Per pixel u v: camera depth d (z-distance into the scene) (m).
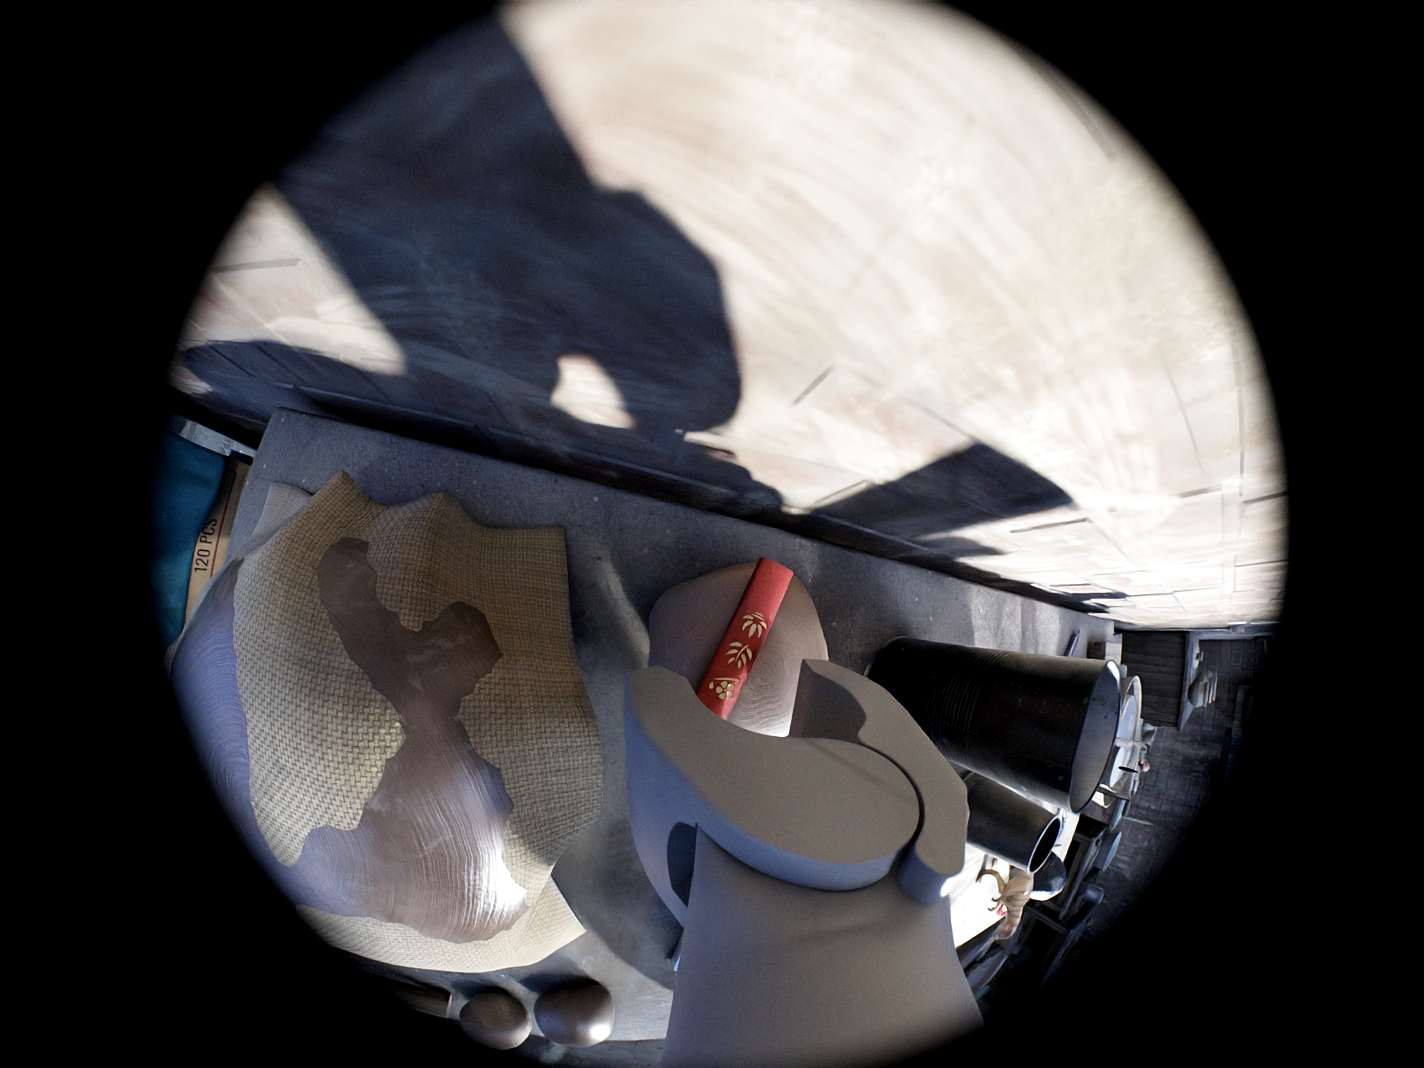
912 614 0.318
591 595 0.244
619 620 0.246
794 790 0.064
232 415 0.299
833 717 0.120
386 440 0.213
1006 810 0.233
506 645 0.170
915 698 0.224
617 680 0.237
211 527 0.282
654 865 0.082
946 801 0.055
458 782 0.110
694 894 0.051
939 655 0.233
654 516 0.266
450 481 0.226
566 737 0.158
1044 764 0.114
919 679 0.230
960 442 0.139
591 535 0.251
